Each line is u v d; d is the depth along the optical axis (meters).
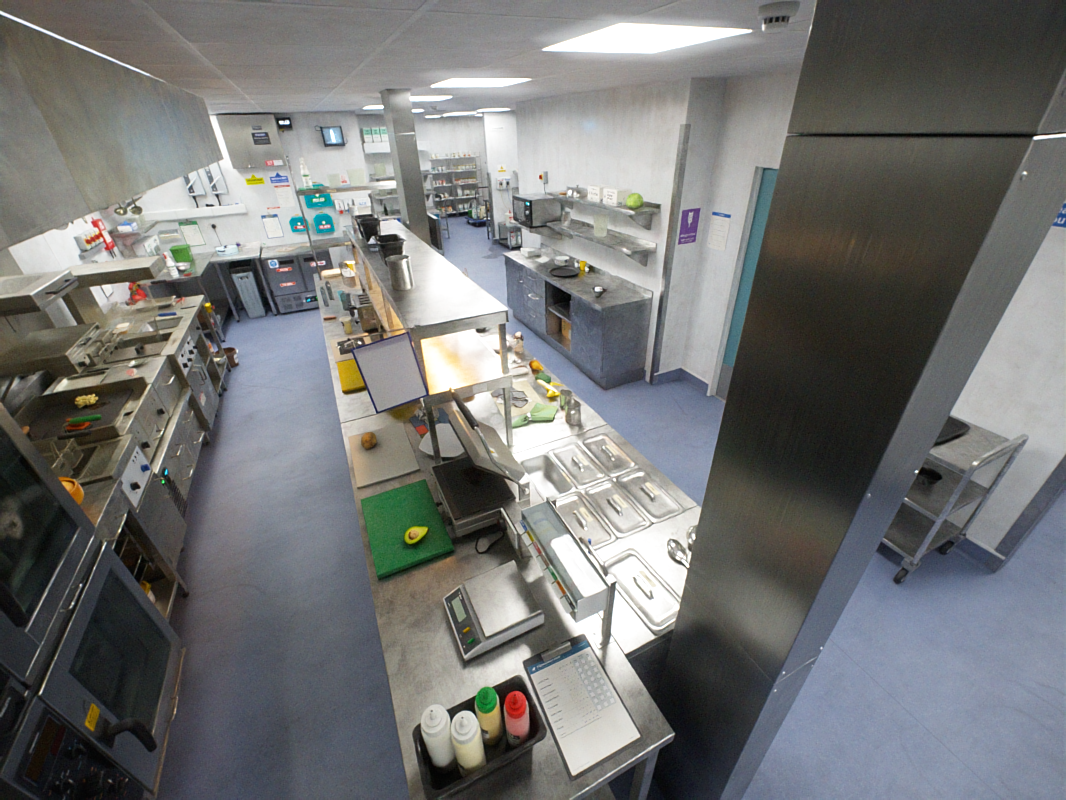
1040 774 1.846
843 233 0.682
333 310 4.278
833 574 0.875
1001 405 2.427
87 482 2.256
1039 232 0.587
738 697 1.207
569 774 1.172
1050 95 0.466
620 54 2.005
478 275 8.274
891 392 0.675
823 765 1.896
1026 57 0.475
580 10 1.185
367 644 2.407
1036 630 2.352
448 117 12.783
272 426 4.230
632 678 1.371
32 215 0.916
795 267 0.764
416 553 1.766
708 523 1.142
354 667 2.306
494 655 1.444
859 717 2.041
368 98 4.170
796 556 0.913
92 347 3.439
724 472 1.043
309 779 1.913
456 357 2.341
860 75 0.613
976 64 0.510
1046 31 0.458
